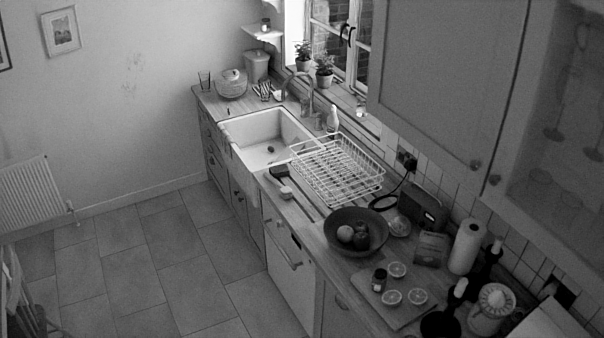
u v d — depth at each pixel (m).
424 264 1.635
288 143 2.763
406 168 1.941
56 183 2.807
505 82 0.952
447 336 1.354
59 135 2.636
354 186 2.064
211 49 2.937
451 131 1.202
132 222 3.090
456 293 1.229
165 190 3.375
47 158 2.665
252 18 2.961
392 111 1.435
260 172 2.148
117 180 3.099
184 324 2.368
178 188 3.434
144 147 3.081
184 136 3.220
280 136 2.853
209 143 3.088
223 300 2.540
